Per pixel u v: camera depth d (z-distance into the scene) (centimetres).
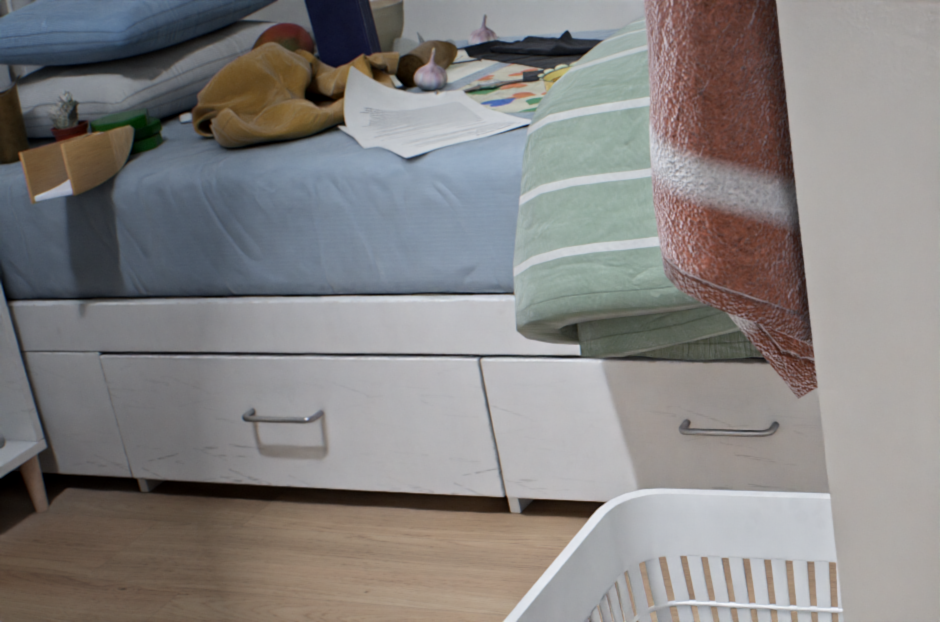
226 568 224.5
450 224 216.0
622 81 193.7
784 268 91.9
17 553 234.9
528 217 194.1
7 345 239.0
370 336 225.6
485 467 229.3
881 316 91.8
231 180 223.5
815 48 86.3
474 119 233.0
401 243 219.3
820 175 89.2
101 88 251.2
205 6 269.3
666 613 171.0
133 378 241.0
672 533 168.6
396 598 212.1
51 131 241.4
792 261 92.3
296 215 222.0
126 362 240.0
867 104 86.8
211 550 230.5
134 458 247.8
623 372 216.7
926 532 96.8
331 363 229.2
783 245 91.5
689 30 86.9
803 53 86.6
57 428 250.3
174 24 260.4
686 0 86.4
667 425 218.3
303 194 220.4
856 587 99.7
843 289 91.7
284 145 232.1
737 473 218.5
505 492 231.0
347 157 219.5
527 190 195.5
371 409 230.6
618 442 221.5
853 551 98.7
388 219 218.3
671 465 220.8
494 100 245.6
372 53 268.1
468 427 227.2
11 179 237.4
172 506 246.6
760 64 88.3
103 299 239.5
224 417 238.9
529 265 192.0
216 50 274.2
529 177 195.7
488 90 254.3
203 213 226.2
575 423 222.1
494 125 227.4
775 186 90.6
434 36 318.1
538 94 246.2
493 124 228.3
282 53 246.3
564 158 192.9
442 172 213.7
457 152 214.6
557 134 194.2
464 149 214.9
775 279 91.7
